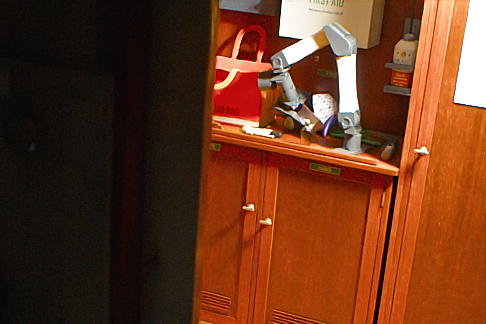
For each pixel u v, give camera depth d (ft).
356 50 11.700
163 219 6.197
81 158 5.946
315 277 12.537
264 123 12.864
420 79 11.051
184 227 6.148
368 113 12.944
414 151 11.281
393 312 12.196
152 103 5.943
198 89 5.772
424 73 11.008
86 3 5.645
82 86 5.765
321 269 12.459
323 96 12.624
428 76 10.999
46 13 5.788
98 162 5.900
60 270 6.322
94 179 5.956
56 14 5.759
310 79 13.140
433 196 11.473
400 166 11.507
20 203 6.279
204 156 5.944
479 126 10.958
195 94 5.792
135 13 5.574
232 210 12.742
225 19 13.387
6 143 6.062
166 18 5.706
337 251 12.272
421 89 11.085
